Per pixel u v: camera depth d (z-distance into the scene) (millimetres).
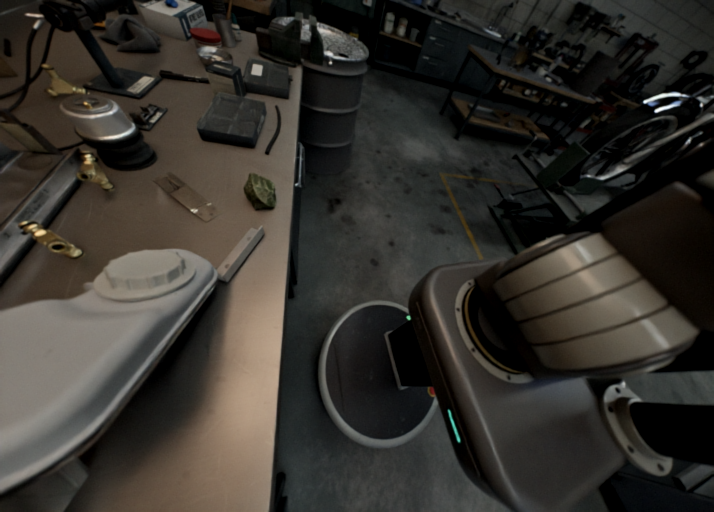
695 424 215
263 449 287
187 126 581
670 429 228
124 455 255
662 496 893
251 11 1342
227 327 352
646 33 4461
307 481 882
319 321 1236
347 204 1805
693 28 4521
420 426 870
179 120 585
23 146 431
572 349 178
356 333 1003
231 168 540
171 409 285
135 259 270
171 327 253
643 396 1527
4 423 139
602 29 4279
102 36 683
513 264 222
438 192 2243
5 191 358
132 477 248
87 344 189
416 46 3785
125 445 259
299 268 1381
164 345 237
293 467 893
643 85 4899
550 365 200
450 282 324
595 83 2735
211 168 523
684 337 150
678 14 4269
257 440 290
